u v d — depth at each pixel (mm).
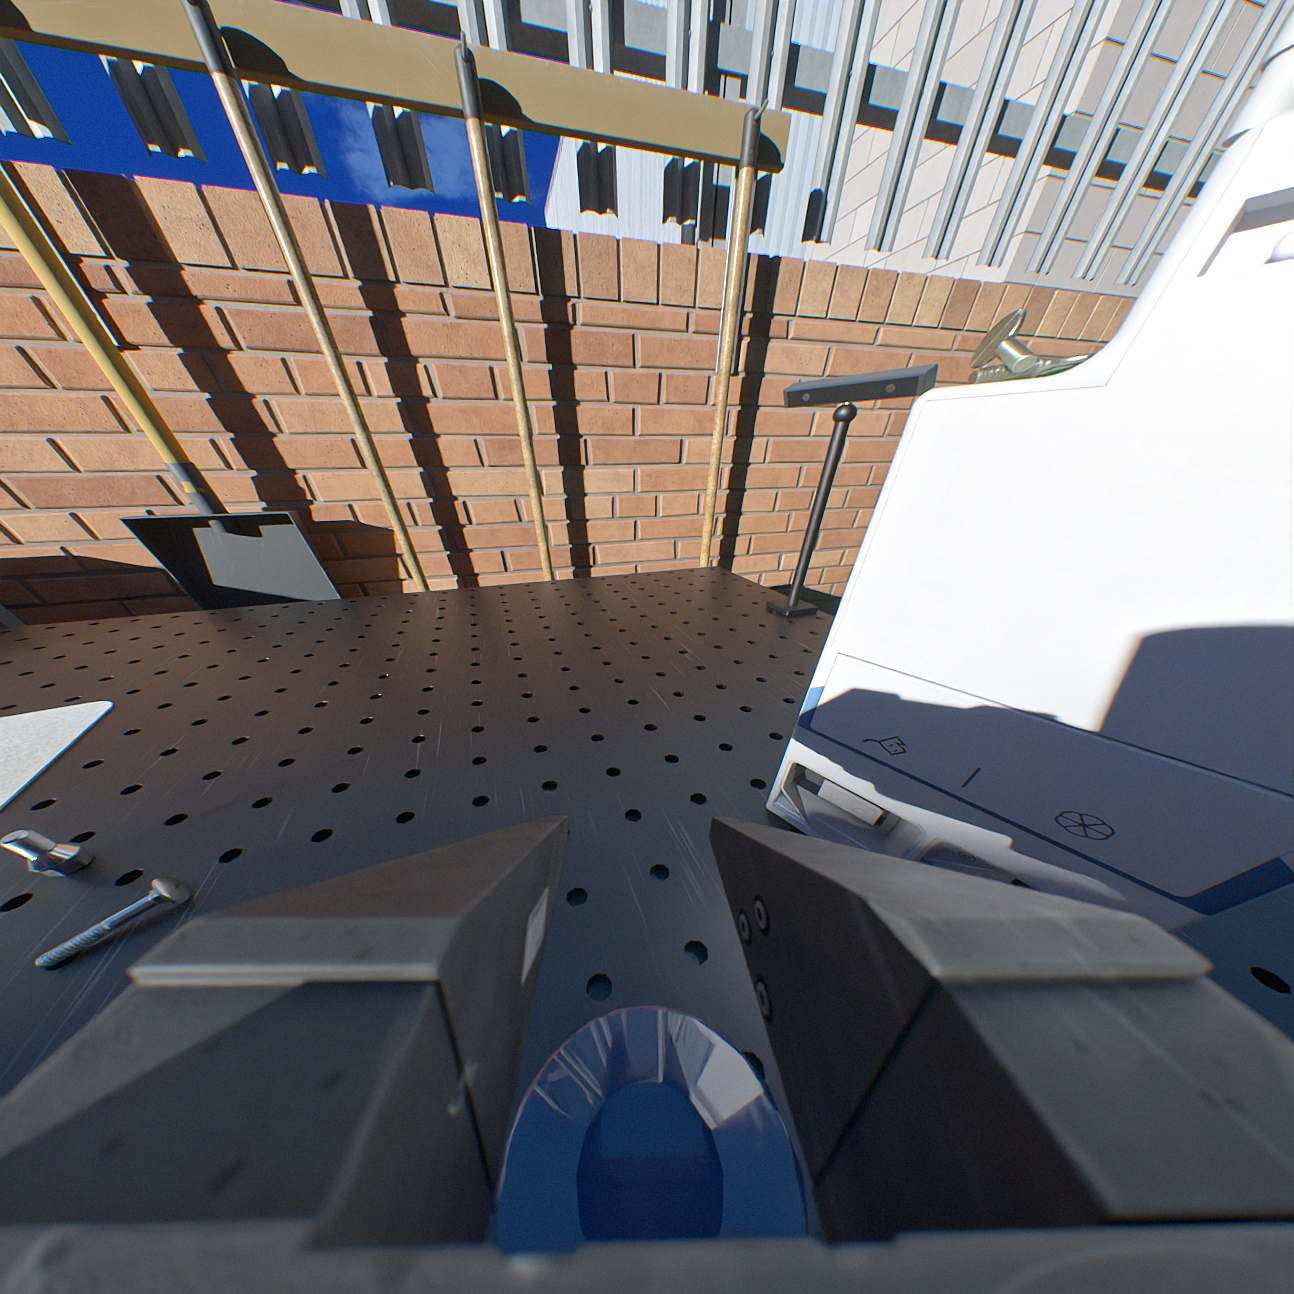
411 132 615
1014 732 159
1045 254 947
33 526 749
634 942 219
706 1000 195
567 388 830
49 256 543
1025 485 127
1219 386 96
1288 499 96
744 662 515
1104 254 980
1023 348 127
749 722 399
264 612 696
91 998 198
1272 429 93
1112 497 115
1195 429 101
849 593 183
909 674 180
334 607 717
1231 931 222
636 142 636
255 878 254
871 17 662
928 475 143
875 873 58
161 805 308
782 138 673
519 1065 69
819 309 859
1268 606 104
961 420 131
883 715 198
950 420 133
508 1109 62
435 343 736
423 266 674
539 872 81
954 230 871
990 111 772
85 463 715
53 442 692
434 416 802
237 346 677
